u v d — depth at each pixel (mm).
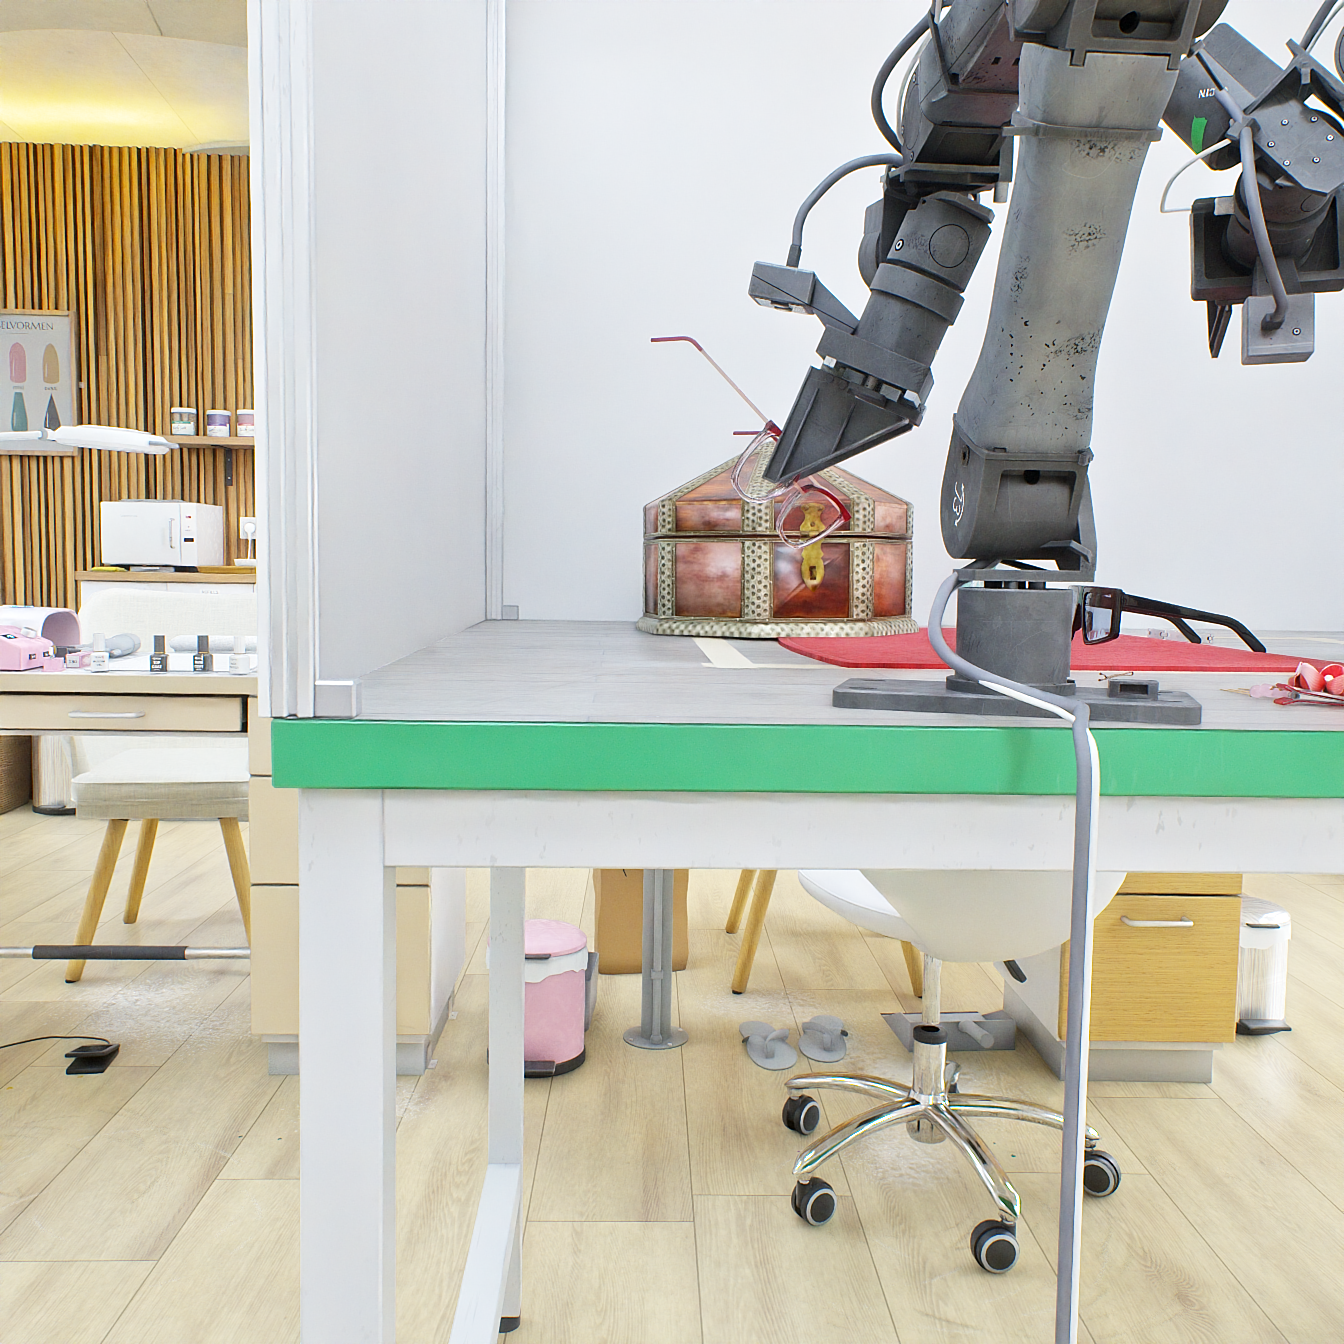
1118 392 1608
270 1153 2101
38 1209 1918
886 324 829
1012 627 671
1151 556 1628
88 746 2990
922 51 767
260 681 611
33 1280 1734
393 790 628
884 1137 2193
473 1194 1975
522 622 1536
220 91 4245
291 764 615
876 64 1562
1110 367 1605
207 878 3848
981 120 779
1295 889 3943
